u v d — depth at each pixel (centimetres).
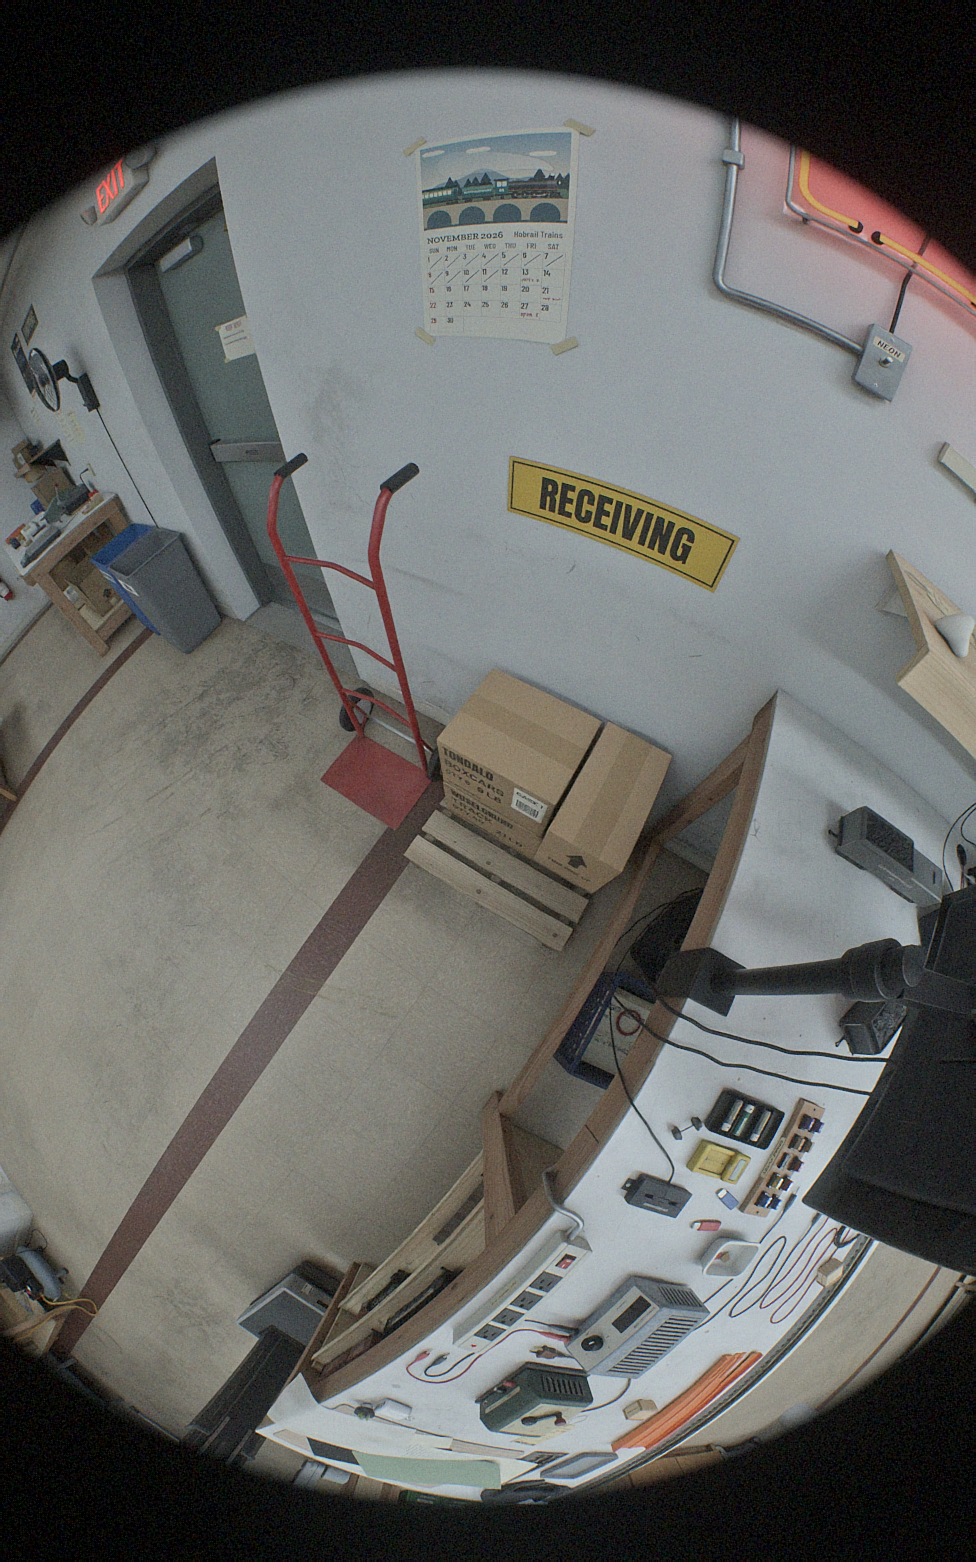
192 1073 113.0
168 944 135.0
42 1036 108.8
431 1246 69.0
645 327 31.6
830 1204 17.5
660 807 132.8
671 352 33.3
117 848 152.7
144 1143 95.5
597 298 30.3
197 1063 115.0
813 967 29.0
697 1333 18.8
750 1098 38.8
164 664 202.0
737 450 40.9
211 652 202.6
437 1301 32.3
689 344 30.7
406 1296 45.0
